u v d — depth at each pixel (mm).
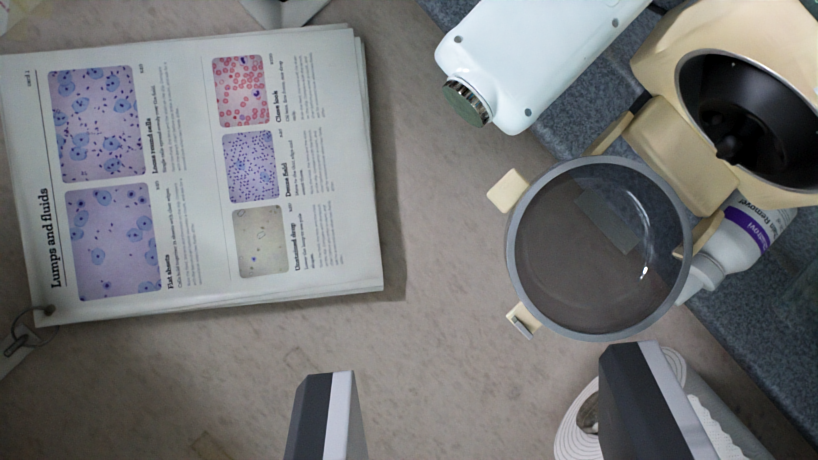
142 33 730
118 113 707
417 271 793
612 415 127
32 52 709
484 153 806
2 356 705
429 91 792
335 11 769
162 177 717
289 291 746
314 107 746
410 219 790
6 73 686
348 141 754
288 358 766
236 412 756
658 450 110
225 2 746
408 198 790
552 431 829
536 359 824
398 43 784
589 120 808
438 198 796
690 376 715
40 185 694
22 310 712
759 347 858
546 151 822
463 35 537
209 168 726
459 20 775
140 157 712
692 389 707
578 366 834
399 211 788
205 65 723
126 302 712
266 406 762
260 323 759
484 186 807
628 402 121
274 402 764
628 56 790
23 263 711
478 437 811
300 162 745
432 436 800
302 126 744
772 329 861
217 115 727
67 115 698
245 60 731
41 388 717
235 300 735
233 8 748
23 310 687
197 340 746
